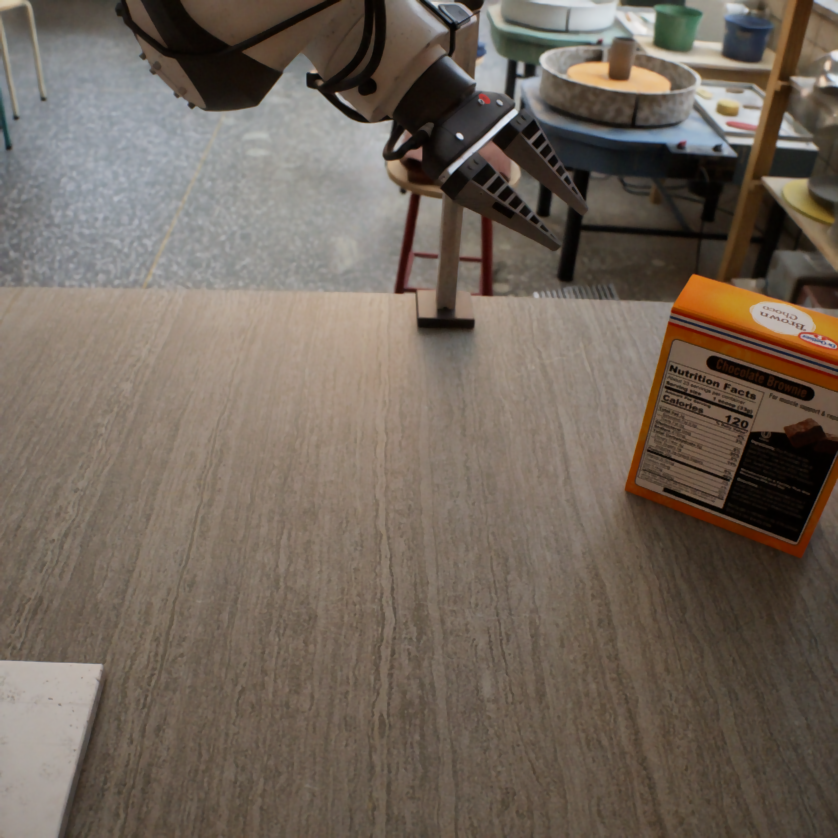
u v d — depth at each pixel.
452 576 0.641
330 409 0.795
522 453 0.757
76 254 2.596
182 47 0.489
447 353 0.877
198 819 0.483
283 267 2.577
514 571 0.647
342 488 0.712
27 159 3.187
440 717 0.545
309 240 2.725
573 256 2.536
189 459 0.732
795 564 0.663
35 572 0.624
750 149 2.294
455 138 0.599
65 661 0.564
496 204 0.599
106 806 0.485
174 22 0.472
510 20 3.249
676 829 0.488
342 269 2.582
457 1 0.736
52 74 4.053
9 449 0.730
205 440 0.752
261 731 0.531
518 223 0.610
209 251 2.640
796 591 0.640
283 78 4.082
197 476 0.715
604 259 2.715
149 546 0.650
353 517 0.686
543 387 0.838
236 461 0.732
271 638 0.589
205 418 0.777
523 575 0.645
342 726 0.537
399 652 0.584
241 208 2.894
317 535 0.668
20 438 0.743
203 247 2.660
